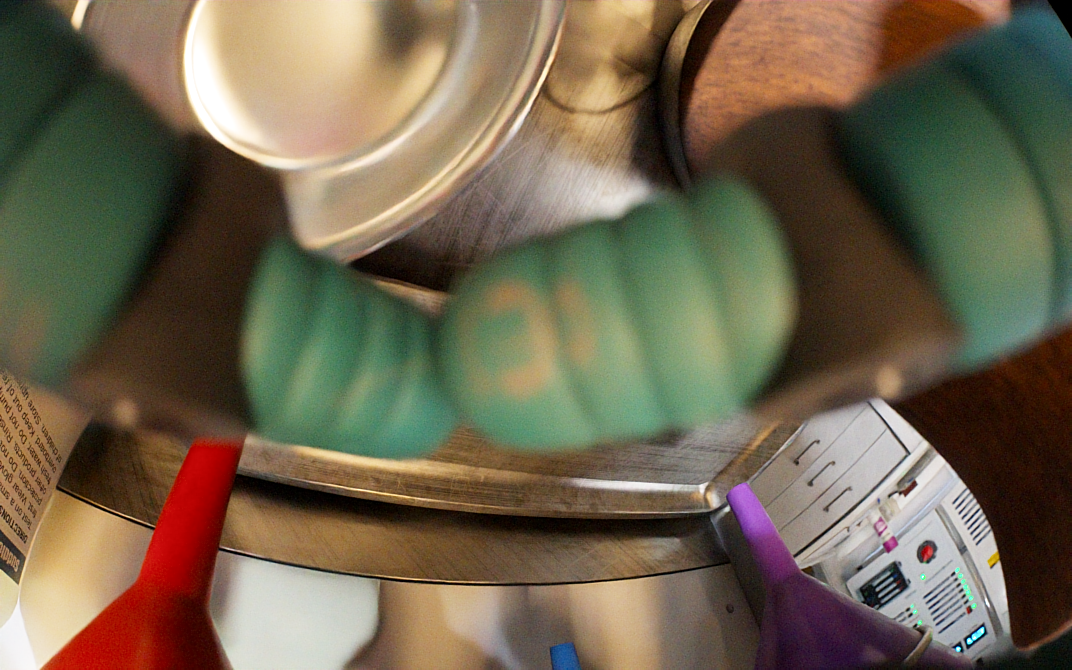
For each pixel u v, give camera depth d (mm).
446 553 199
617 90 110
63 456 90
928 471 1049
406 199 83
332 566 165
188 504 79
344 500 197
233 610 125
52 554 78
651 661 185
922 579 850
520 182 128
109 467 130
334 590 157
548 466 226
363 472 192
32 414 69
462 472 214
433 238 136
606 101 112
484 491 216
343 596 157
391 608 163
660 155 127
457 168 78
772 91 52
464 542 209
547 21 60
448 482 210
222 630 115
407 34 84
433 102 99
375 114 99
